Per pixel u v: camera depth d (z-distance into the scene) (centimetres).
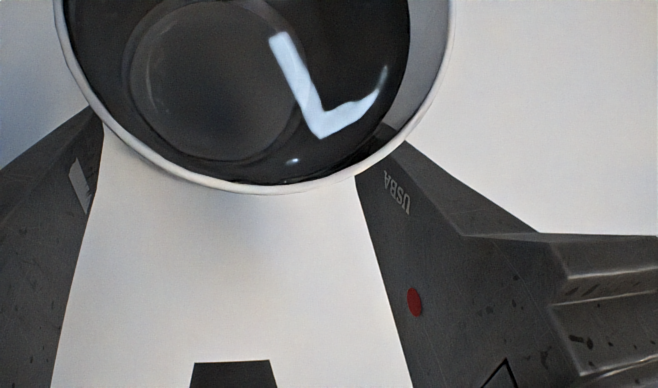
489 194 24.6
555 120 25.8
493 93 24.3
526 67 24.9
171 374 20.1
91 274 18.8
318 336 22.1
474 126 24.0
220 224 20.4
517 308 6.8
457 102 23.6
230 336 20.8
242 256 20.8
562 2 25.6
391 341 23.3
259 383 5.4
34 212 8.2
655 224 29.4
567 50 25.8
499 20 24.2
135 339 19.5
